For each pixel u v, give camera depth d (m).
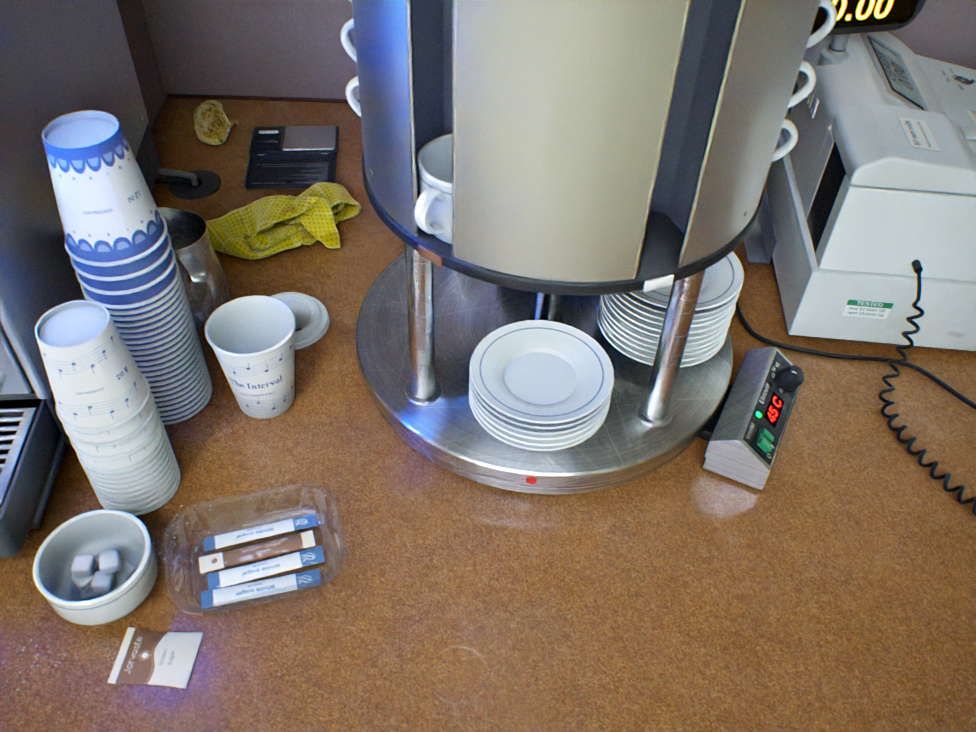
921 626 0.783
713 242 0.714
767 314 1.073
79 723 0.704
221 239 1.106
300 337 1.009
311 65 1.368
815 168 1.008
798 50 0.640
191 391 0.914
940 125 0.921
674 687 0.737
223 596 0.777
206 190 1.220
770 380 0.914
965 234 0.914
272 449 0.905
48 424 0.836
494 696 0.728
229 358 0.856
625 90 0.577
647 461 0.852
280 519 0.845
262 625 0.767
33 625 0.762
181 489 0.867
